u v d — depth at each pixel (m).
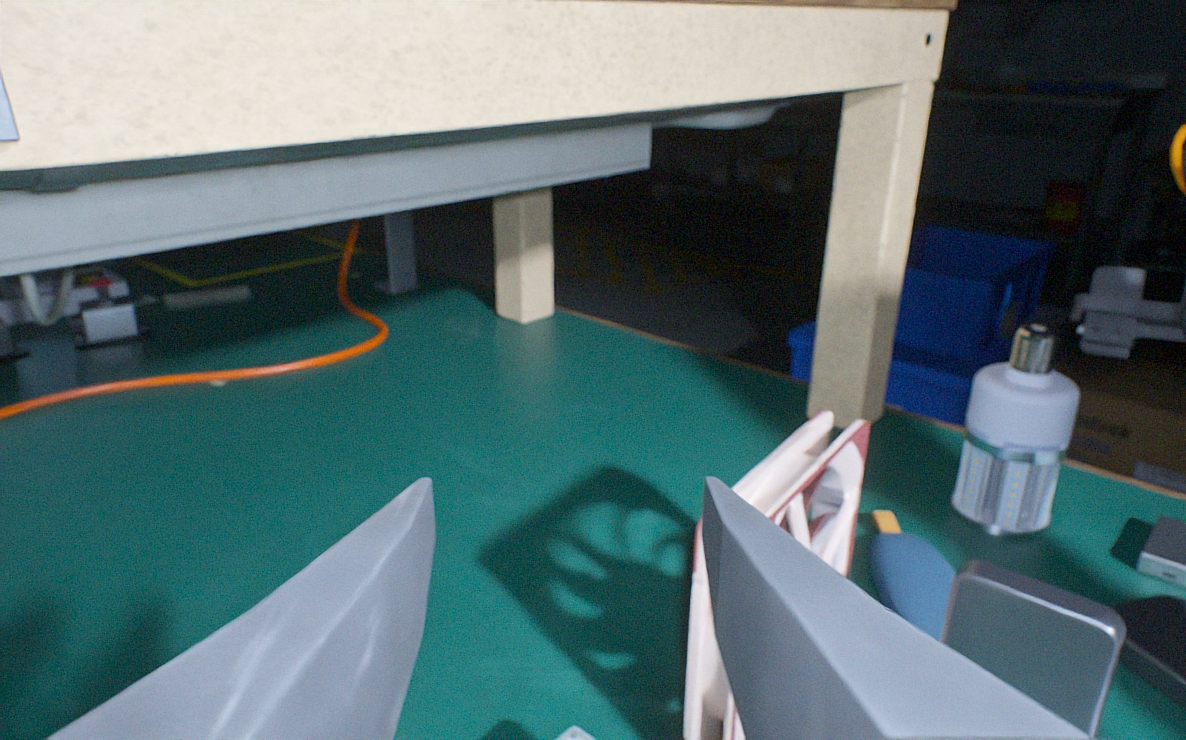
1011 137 4.421
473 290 1.135
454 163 0.602
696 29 0.437
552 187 6.142
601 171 0.716
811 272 4.037
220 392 0.816
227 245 1.353
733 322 3.349
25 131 0.238
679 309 3.501
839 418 0.745
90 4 0.241
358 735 0.094
